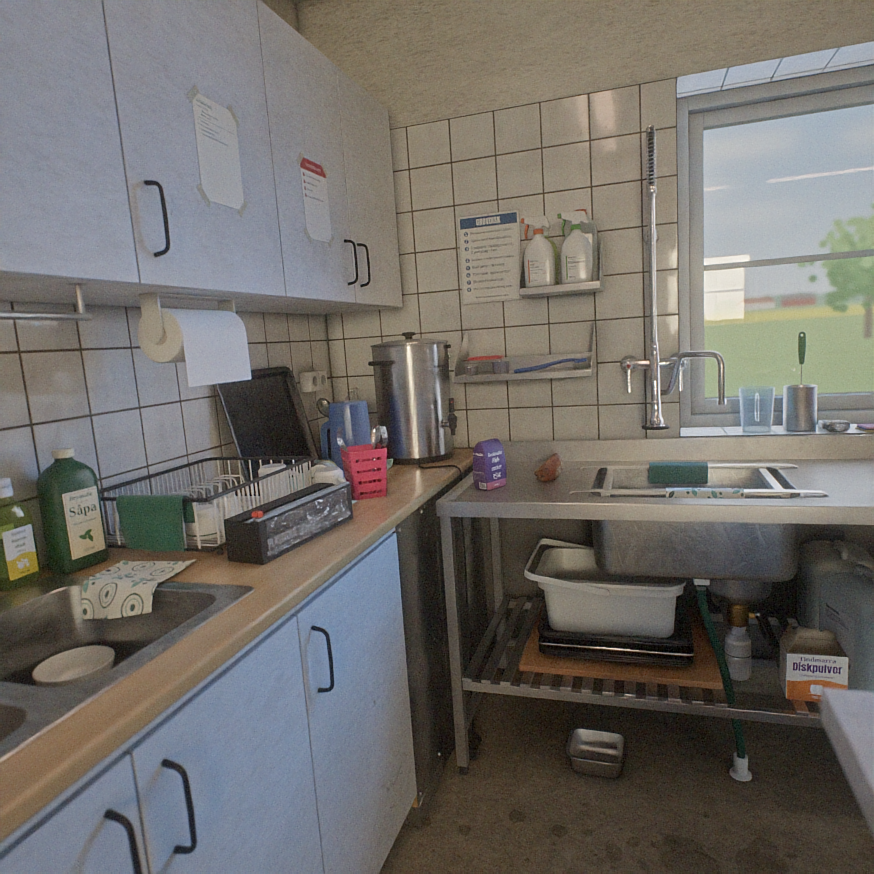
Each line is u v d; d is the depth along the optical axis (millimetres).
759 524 1687
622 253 2190
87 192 1040
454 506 1804
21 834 649
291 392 2267
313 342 2467
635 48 2079
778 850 1600
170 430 1713
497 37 2201
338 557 1285
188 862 877
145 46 1169
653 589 1809
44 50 970
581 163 2183
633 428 2273
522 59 2188
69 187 1008
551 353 2318
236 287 1418
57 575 1278
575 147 2180
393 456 2232
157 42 1199
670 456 2234
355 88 2036
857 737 598
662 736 2077
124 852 771
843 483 1769
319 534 1436
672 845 1638
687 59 2040
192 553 1374
